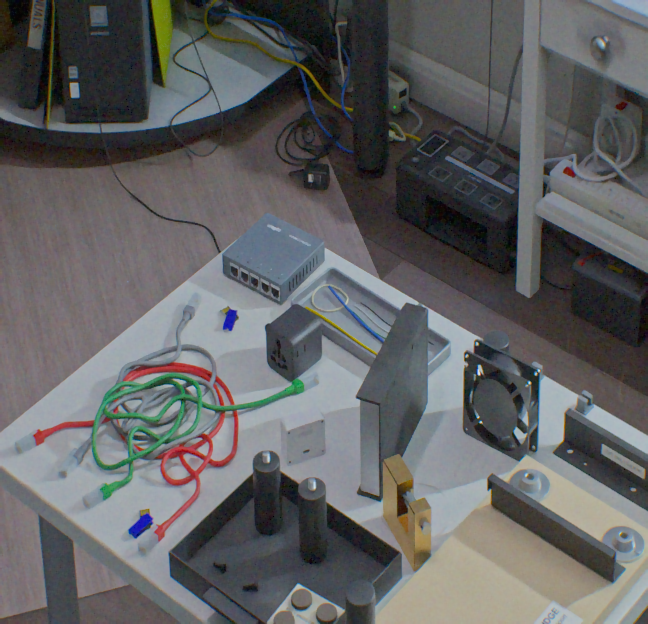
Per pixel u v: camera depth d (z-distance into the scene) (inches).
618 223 143.06
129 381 94.82
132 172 162.87
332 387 95.20
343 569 86.23
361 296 99.91
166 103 162.32
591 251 147.11
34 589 128.75
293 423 90.69
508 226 149.86
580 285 146.38
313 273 101.75
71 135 159.58
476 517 87.46
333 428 93.04
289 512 88.91
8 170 163.57
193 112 161.24
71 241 156.19
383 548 85.93
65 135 159.66
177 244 155.52
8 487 91.93
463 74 165.47
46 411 94.50
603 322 146.17
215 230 156.72
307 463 91.34
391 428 89.14
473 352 91.49
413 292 150.44
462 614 83.27
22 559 130.73
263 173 162.25
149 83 161.86
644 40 133.68
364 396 87.35
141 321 99.28
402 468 86.82
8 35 168.81
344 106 169.32
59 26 156.34
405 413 90.84
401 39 169.06
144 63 157.91
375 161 160.12
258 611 84.57
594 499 88.08
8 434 93.38
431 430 92.74
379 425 87.52
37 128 160.13
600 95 156.06
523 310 148.47
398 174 155.54
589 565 84.96
